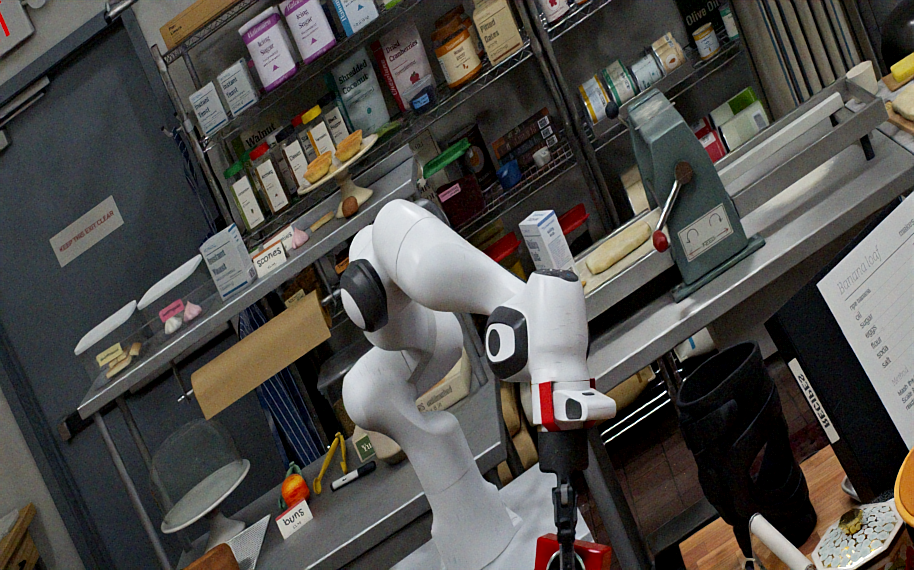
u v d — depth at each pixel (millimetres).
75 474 6237
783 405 5347
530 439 5643
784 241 3531
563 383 2243
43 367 6158
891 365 2193
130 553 6297
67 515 6141
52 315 6121
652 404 6060
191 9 5343
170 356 3926
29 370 6160
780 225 3637
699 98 5885
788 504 2334
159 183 6032
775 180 3629
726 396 2288
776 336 2195
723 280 3558
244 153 5562
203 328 3914
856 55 5143
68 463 6229
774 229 3638
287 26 5825
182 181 6032
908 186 3458
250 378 3946
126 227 6062
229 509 6267
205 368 3972
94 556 6186
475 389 3973
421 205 2670
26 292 6104
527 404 5609
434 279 2468
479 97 5878
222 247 3932
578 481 5860
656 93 3956
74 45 5816
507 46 5356
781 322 2174
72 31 5821
